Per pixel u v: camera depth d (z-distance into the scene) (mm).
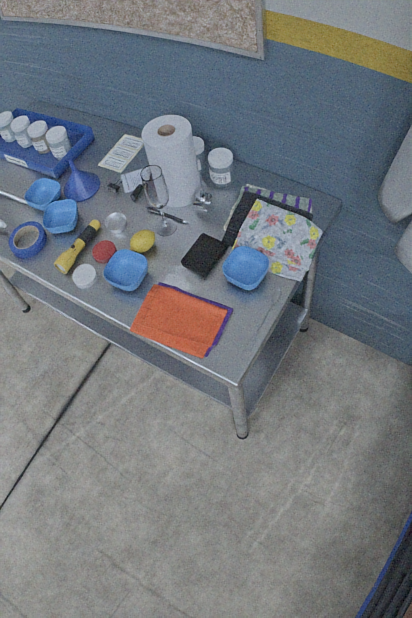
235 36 1012
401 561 1386
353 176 1221
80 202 1408
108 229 1325
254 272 1229
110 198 1401
